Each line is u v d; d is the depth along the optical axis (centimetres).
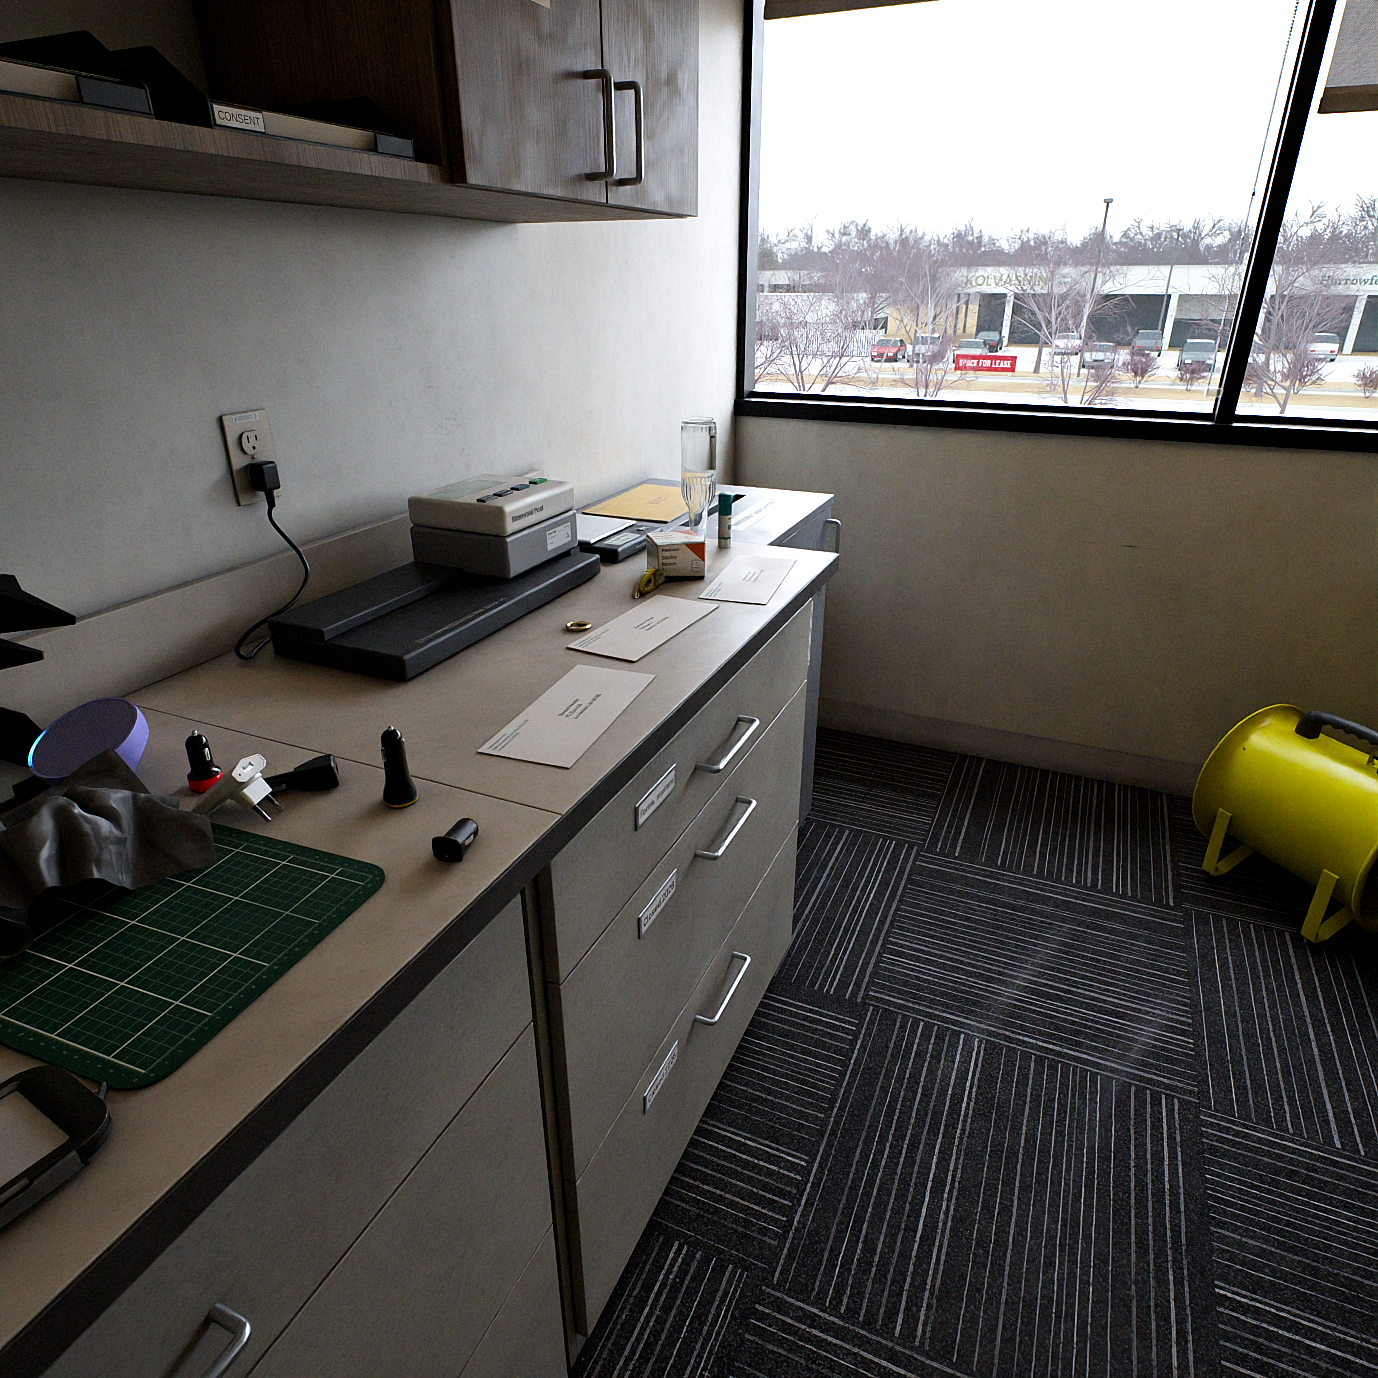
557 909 91.0
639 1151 126.5
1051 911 210.3
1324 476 214.7
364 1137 68.3
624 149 121.7
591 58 111.2
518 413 168.6
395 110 93.5
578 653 116.0
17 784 82.3
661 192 133.0
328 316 124.3
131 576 104.7
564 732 95.5
